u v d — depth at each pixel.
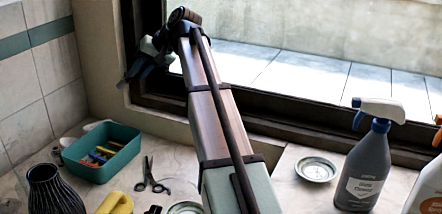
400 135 0.819
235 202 0.470
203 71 0.680
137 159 0.922
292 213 0.667
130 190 0.814
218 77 0.672
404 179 0.753
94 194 0.794
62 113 0.982
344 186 0.644
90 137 0.920
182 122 0.962
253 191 0.485
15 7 0.753
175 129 0.985
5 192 0.776
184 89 1.014
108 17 0.889
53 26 0.875
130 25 0.911
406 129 0.805
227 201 0.470
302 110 0.896
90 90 1.052
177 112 0.992
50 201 0.605
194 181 0.852
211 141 0.552
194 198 0.799
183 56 0.712
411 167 0.787
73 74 0.989
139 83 0.997
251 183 0.494
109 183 0.832
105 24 0.904
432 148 0.807
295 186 0.738
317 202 0.694
